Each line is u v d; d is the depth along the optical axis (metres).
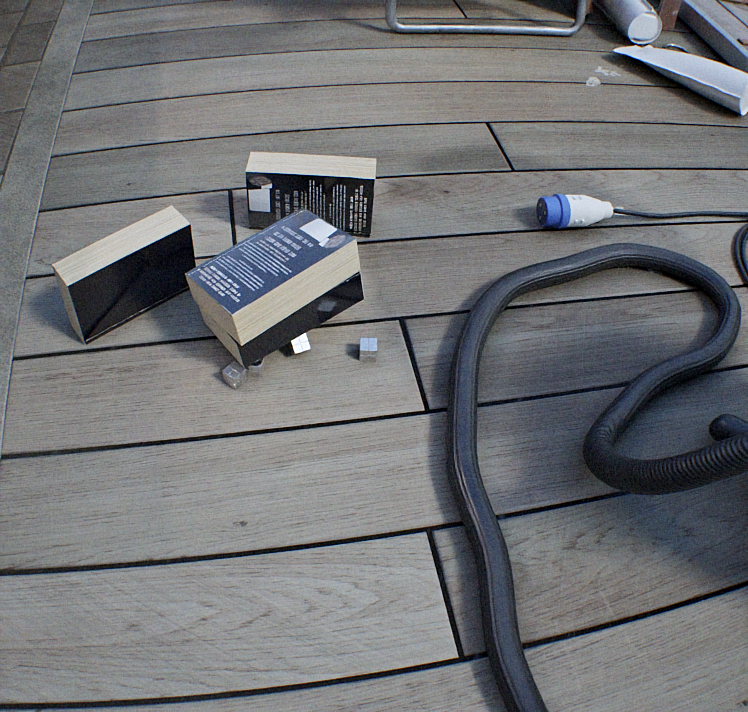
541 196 1.160
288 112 1.273
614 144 1.285
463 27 1.517
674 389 0.919
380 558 0.749
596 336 0.970
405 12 1.588
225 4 1.577
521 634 0.700
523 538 0.772
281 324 0.867
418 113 1.296
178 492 0.781
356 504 0.789
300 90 1.325
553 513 0.794
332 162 1.002
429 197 1.136
